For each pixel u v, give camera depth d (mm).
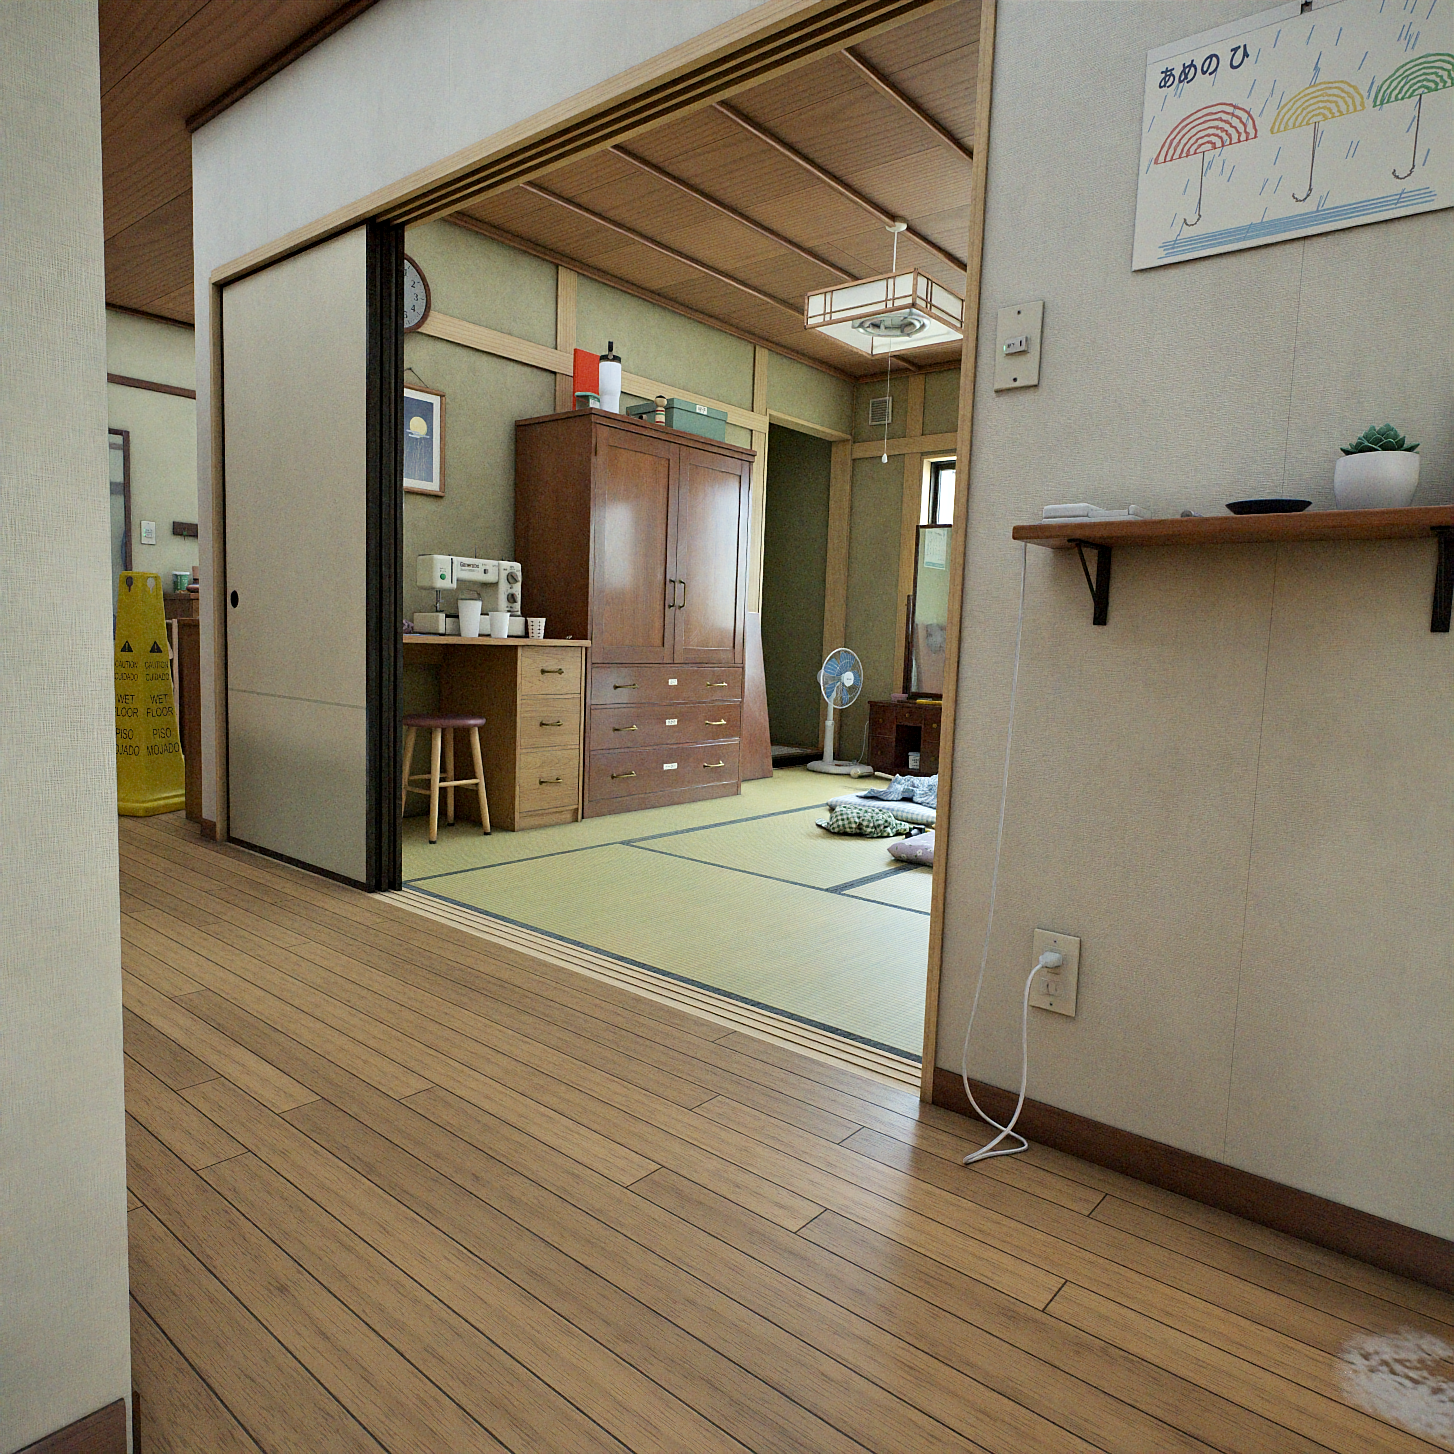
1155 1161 1400
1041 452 1461
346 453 2741
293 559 2964
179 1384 975
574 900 2780
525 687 3666
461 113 2305
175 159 3466
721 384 5101
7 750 769
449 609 3978
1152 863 1389
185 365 5408
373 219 2614
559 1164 1402
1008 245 1477
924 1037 1629
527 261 4116
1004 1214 1319
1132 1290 1172
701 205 3682
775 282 4450
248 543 3147
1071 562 1441
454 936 2417
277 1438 915
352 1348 1032
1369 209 1184
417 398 3778
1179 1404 996
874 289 3568
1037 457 1465
